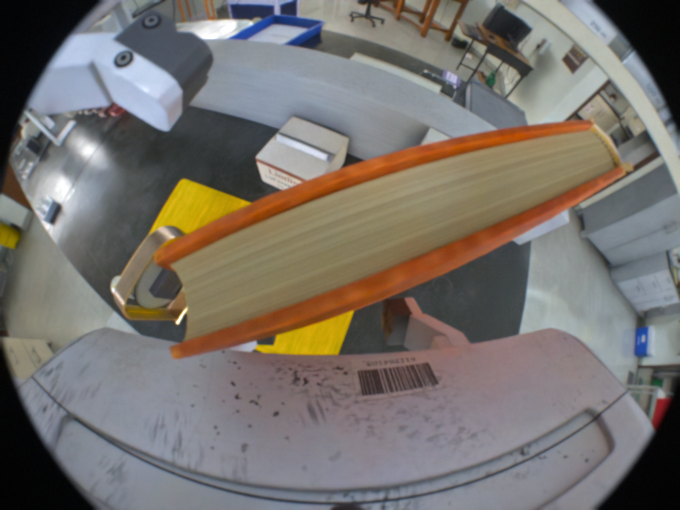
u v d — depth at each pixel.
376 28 2.286
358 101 0.339
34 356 0.525
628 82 0.059
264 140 0.463
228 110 0.458
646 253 1.147
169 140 0.435
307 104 0.382
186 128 0.450
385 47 0.664
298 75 0.325
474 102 0.550
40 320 0.791
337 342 0.371
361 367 0.056
